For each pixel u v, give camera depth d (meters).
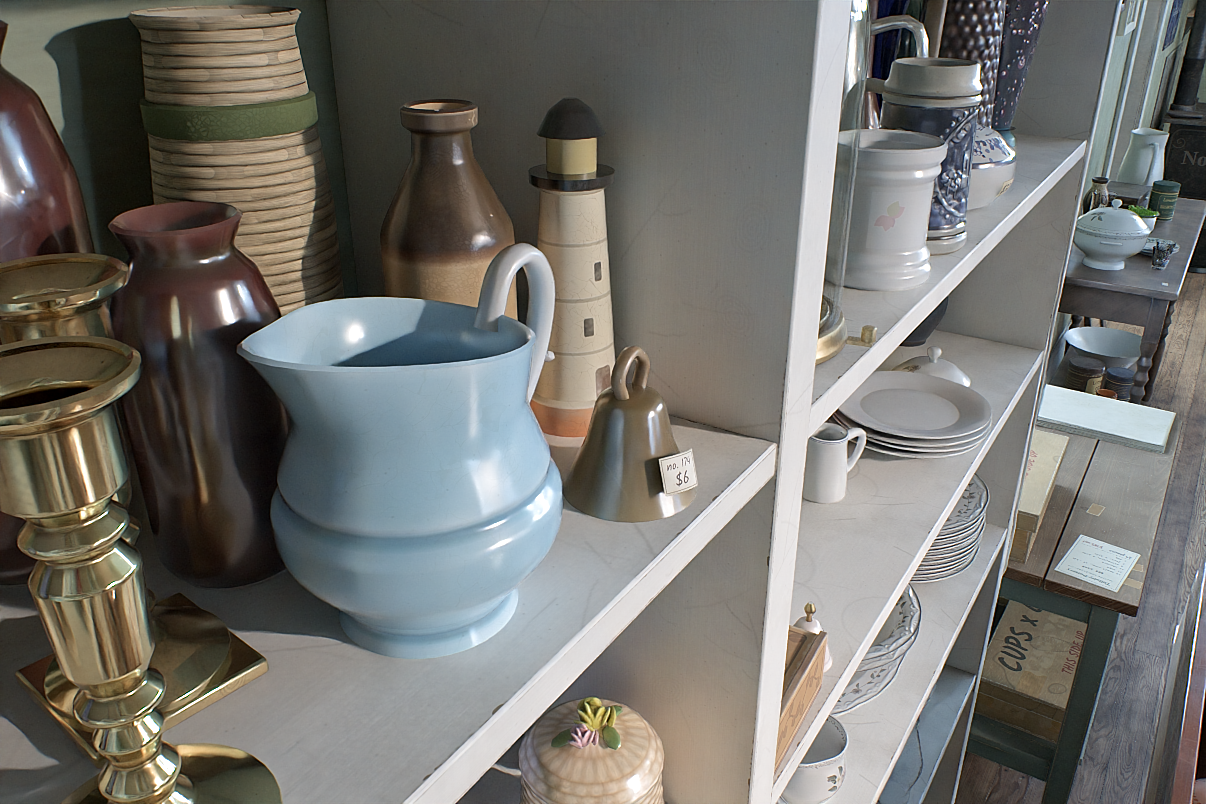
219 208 0.362
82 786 0.292
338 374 0.286
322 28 0.556
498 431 0.322
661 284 0.501
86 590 0.230
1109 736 2.251
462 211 0.435
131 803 0.260
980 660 1.569
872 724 1.101
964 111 0.745
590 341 0.489
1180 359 4.234
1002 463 1.431
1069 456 2.156
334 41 0.560
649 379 0.527
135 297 0.336
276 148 0.437
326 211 0.469
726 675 0.575
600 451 0.434
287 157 0.442
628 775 0.543
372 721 0.322
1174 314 4.732
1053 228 1.279
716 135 0.455
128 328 0.338
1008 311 1.348
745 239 0.467
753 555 0.533
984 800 2.085
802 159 0.437
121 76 0.465
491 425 0.318
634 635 0.605
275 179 0.440
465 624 0.351
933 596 1.313
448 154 0.433
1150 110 5.229
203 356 0.340
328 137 0.578
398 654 0.350
